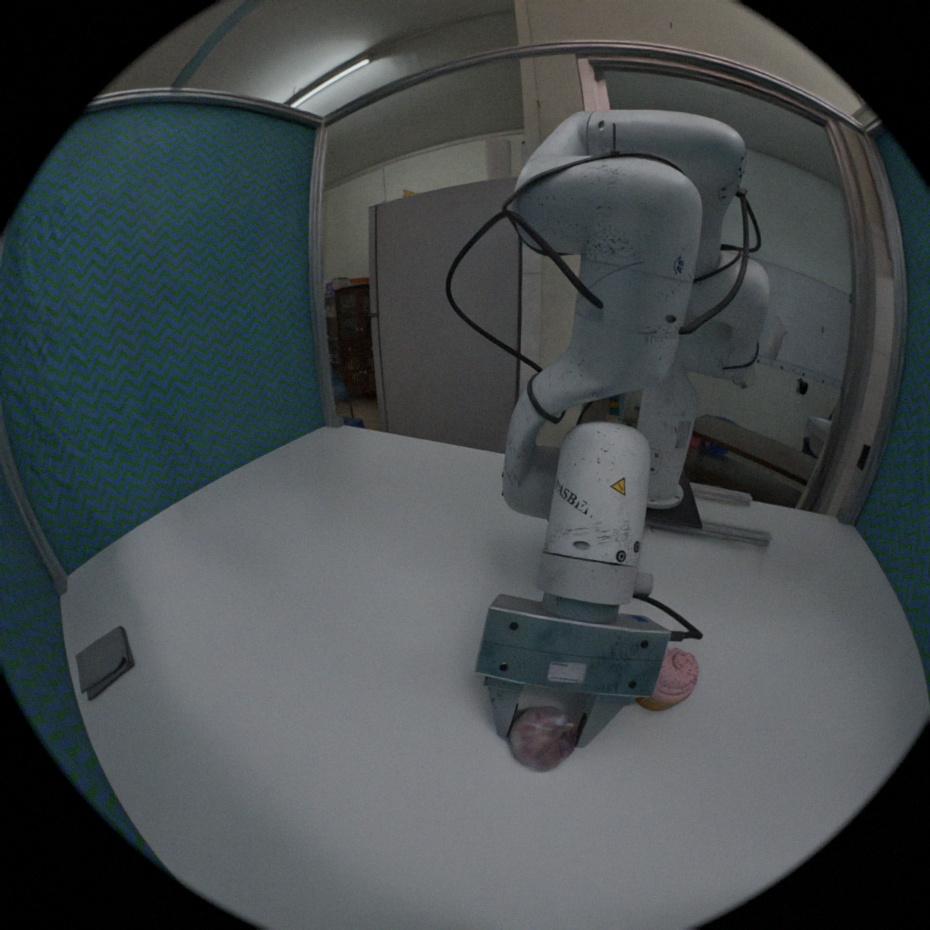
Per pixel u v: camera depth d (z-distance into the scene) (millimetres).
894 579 181
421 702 233
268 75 704
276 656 254
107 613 205
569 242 192
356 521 488
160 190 249
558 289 813
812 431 852
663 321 173
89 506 284
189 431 510
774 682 181
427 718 218
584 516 206
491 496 560
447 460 690
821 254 1401
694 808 98
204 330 492
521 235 214
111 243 209
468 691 246
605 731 196
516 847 103
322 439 805
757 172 1373
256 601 317
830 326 1655
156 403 423
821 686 141
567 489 222
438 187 2786
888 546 226
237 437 633
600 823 113
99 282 222
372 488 582
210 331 506
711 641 259
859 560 276
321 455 714
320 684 236
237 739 153
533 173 167
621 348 191
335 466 662
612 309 181
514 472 280
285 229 589
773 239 1656
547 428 1000
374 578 379
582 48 229
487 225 213
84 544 264
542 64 452
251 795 106
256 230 517
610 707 180
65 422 223
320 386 846
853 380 497
